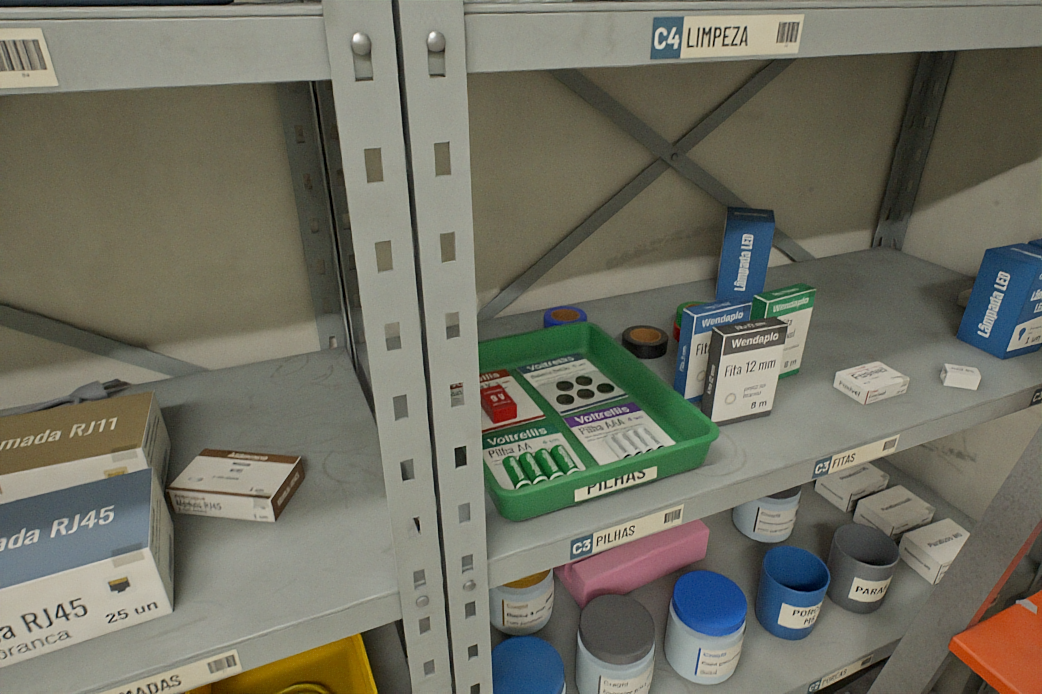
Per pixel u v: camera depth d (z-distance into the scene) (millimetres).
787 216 1042
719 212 985
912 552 987
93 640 446
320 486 585
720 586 831
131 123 647
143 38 284
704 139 919
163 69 292
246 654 454
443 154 783
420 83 334
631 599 814
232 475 561
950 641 704
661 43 380
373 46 319
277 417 681
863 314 895
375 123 334
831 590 933
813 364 774
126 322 724
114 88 288
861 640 882
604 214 896
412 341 396
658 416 668
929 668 737
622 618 789
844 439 643
